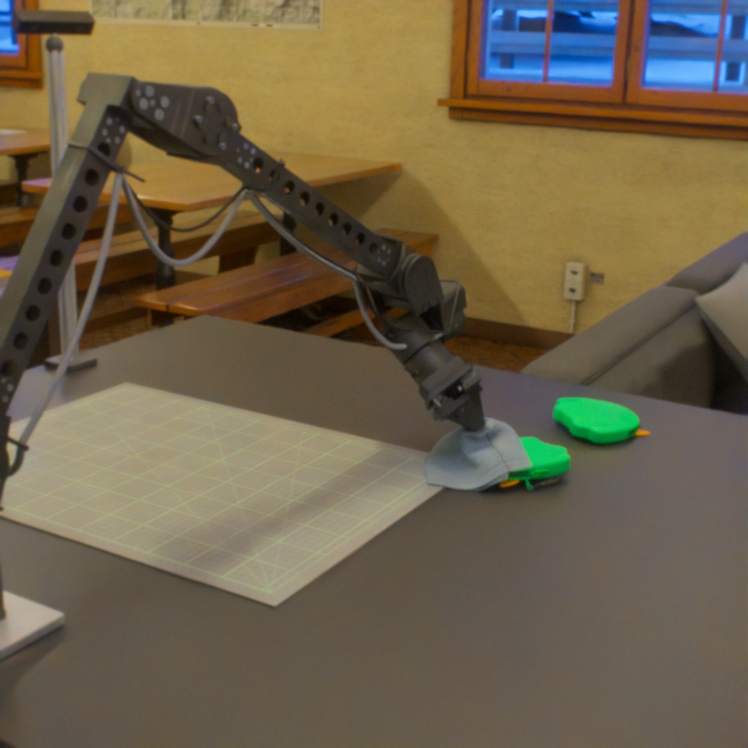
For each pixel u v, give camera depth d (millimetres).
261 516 1305
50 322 2451
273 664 1011
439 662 1022
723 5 4231
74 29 1709
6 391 1020
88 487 1370
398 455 1501
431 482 1410
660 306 2514
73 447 1495
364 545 1246
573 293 4767
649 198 4559
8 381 1019
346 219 1308
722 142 4367
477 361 4724
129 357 1904
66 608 1095
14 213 5204
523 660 1029
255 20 5266
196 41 5460
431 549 1242
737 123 4241
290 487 1388
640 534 1294
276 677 991
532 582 1175
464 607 1120
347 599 1129
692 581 1187
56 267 1031
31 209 5322
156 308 3682
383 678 995
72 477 1398
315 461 1472
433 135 4962
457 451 1474
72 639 1041
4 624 1040
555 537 1280
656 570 1209
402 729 923
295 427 1593
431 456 1488
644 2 4350
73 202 1065
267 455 1487
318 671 1002
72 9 5790
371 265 1371
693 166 4442
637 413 1702
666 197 4524
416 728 925
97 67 5800
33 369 1825
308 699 960
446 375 1419
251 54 5324
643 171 4544
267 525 1282
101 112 1036
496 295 4996
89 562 1189
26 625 1039
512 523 1313
